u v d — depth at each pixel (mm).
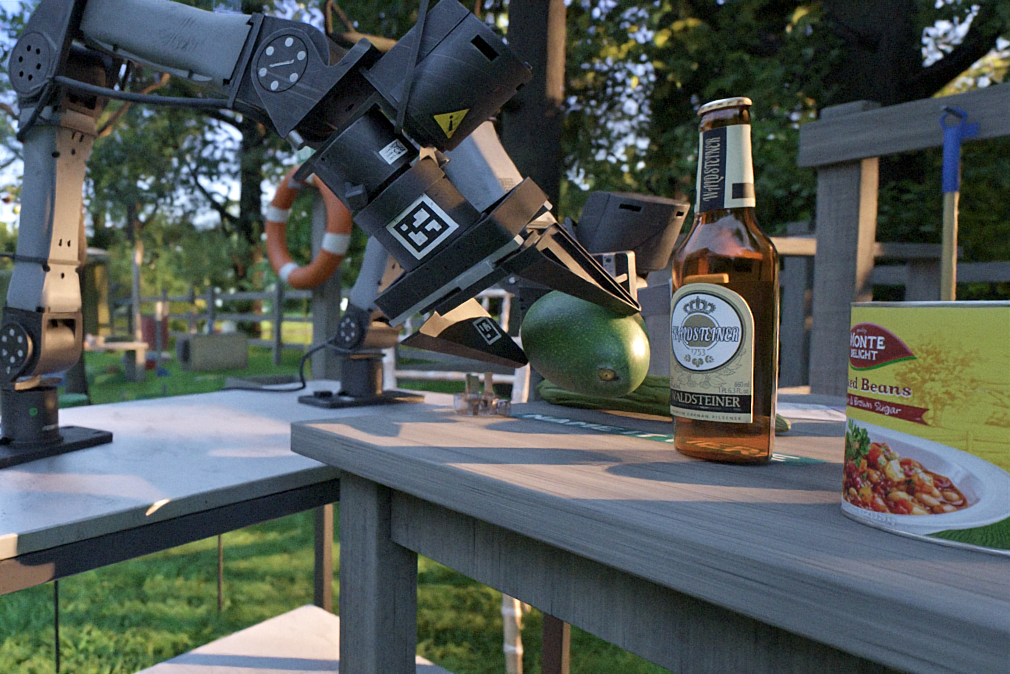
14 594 1870
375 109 413
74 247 630
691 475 373
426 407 912
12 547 420
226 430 760
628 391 384
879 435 282
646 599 334
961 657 207
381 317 923
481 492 378
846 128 1396
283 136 428
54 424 650
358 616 526
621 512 309
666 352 1767
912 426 270
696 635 313
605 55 6265
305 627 1055
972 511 256
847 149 1396
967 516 257
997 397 251
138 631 1566
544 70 5128
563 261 388
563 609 376
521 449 443
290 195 3127
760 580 256
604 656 1467
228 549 2144
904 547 262
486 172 711
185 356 8073
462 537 443
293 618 1086
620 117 9020
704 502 323
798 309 3595
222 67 464
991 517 253
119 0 527
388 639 514
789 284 3628
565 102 8513
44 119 573
